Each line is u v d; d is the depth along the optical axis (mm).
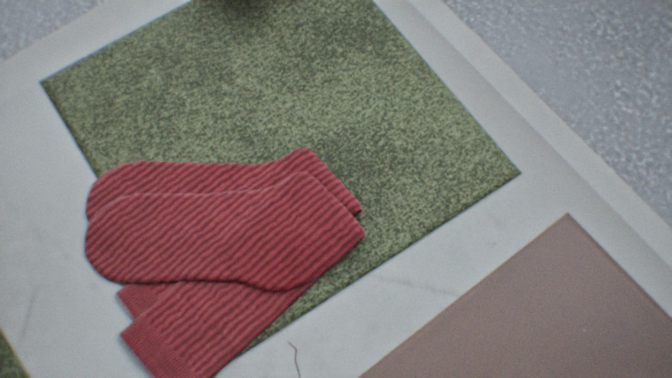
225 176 695
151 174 698
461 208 680
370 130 714
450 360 627
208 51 754
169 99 734
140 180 696
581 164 695
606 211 676
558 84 1614
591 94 1602
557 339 631
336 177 688
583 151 700
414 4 771
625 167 1533
